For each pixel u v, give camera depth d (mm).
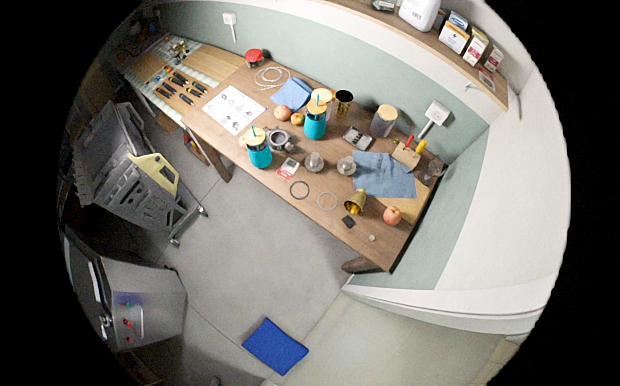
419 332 1589
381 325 1613
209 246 1750
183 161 1979
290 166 1063
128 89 2318
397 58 834
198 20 1279
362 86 1101
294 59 1212
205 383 1322
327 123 1154
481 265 402
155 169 1102
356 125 1160
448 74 731
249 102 1177
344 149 1109
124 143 882
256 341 1457
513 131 517
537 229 258
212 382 1235
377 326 1610
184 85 1317
